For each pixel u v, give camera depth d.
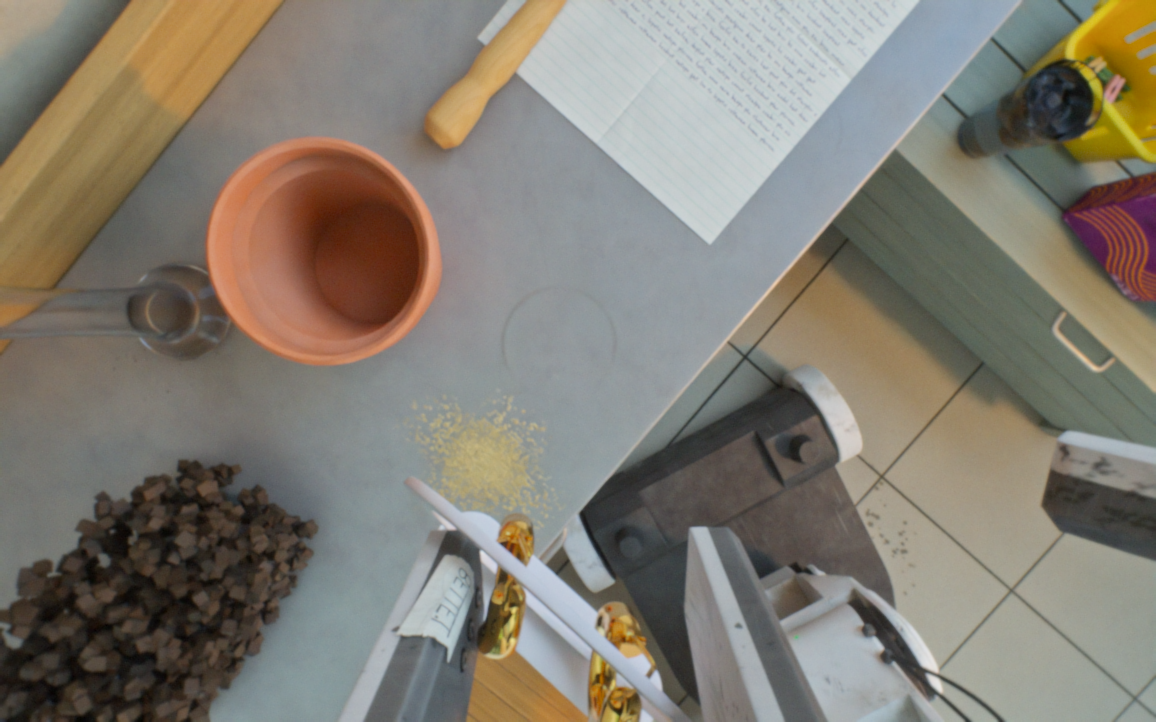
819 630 0.724
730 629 0.087
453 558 0.105
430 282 0.336
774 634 0.086
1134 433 1.084
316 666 0.455
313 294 0.411
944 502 1.363
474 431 0.444
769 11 0.426
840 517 1.180
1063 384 1.121
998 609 1.389
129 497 0.439
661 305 0.442
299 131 0.422
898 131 0.437
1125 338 0.870
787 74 0.430
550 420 0.446
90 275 0.425
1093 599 1.396
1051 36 0.830
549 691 0.929
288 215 0.375
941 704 1.404
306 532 0.423
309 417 0.439
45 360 0.429
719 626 0.091
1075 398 1.133
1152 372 0.876
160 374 0.433
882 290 1.317
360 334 0.376
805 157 0.436
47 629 0.333
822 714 0.074
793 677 0.078
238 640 0.356
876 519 1.360
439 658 0.084
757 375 1.323
